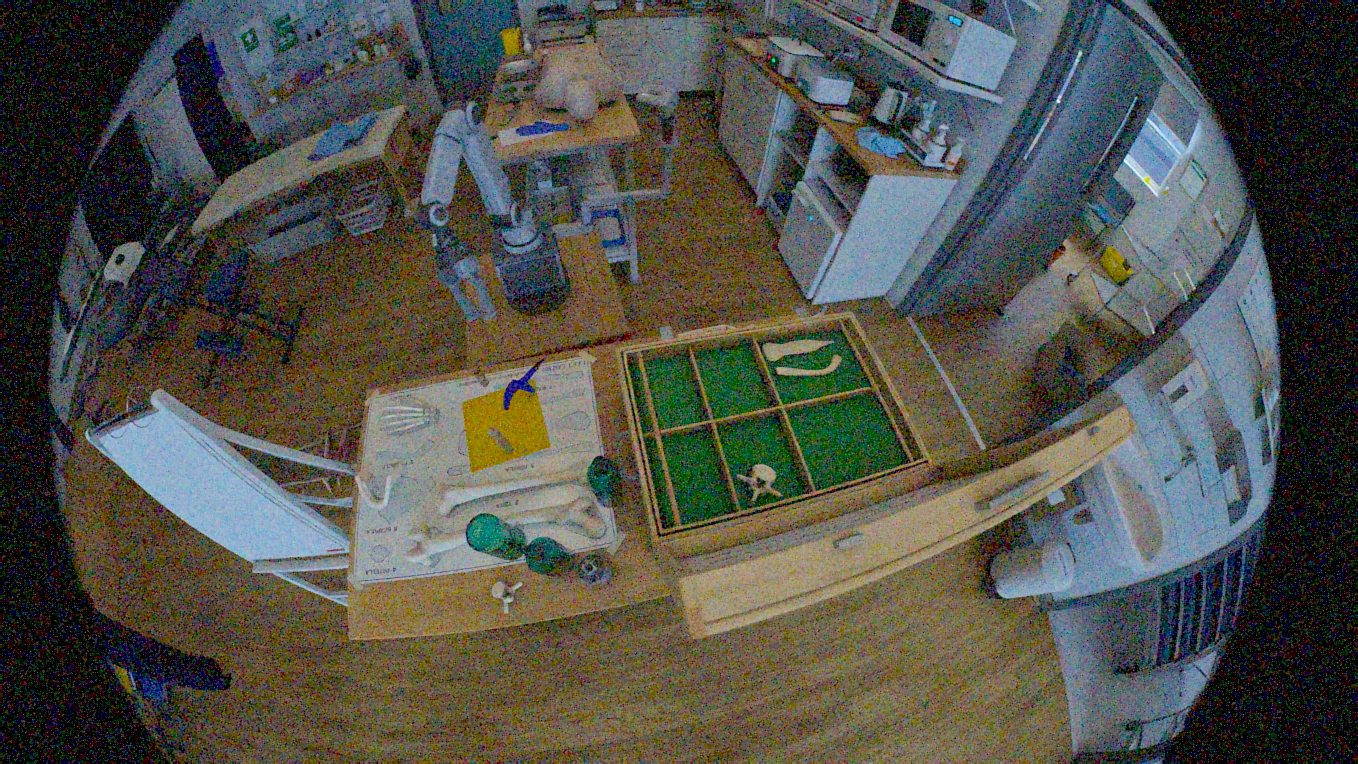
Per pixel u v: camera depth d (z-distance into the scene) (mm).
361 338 2021
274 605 1267
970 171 1474
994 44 948
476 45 3146
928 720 1175
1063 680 1159
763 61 2113
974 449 1789
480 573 755
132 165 1612
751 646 1359
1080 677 1145
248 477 557
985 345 2149
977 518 257
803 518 630
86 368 1662
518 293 1188
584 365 1020
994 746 1066
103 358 1887
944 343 2135
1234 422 448
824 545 245
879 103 1625
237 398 1783
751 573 237
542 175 2352
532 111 1606
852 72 1997
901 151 1545
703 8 3039
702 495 696
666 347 808
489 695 1225
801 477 715
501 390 973
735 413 781
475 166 779
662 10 2888
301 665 1160
